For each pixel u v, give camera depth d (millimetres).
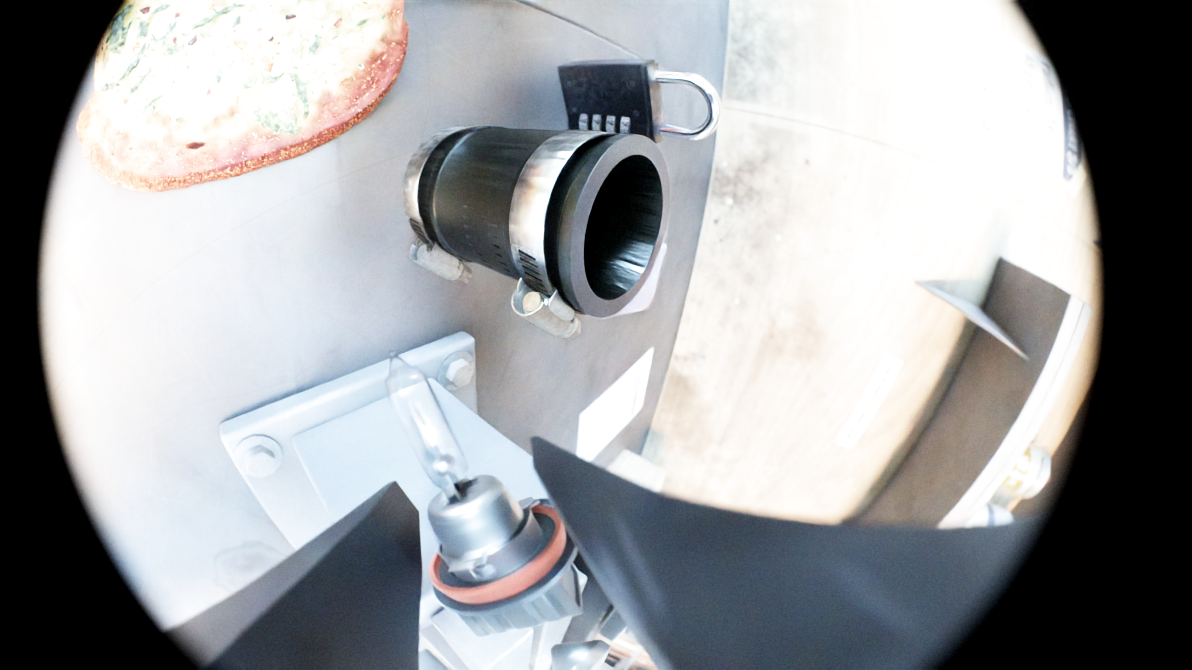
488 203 114
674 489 591
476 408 212
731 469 510
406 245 156
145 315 66
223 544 95
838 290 365
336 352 141
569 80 189
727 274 455
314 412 126
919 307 298
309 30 78
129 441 59
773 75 346
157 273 69
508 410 259
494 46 151
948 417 251
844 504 390
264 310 109
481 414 236
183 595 65
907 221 291
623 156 102
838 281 363
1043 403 102
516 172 108
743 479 499
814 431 414
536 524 61
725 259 452
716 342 487
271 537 121
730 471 512
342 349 144
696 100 345
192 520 82
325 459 113
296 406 120
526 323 244
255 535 112
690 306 500
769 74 349
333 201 122
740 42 355
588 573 103
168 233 70
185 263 78
